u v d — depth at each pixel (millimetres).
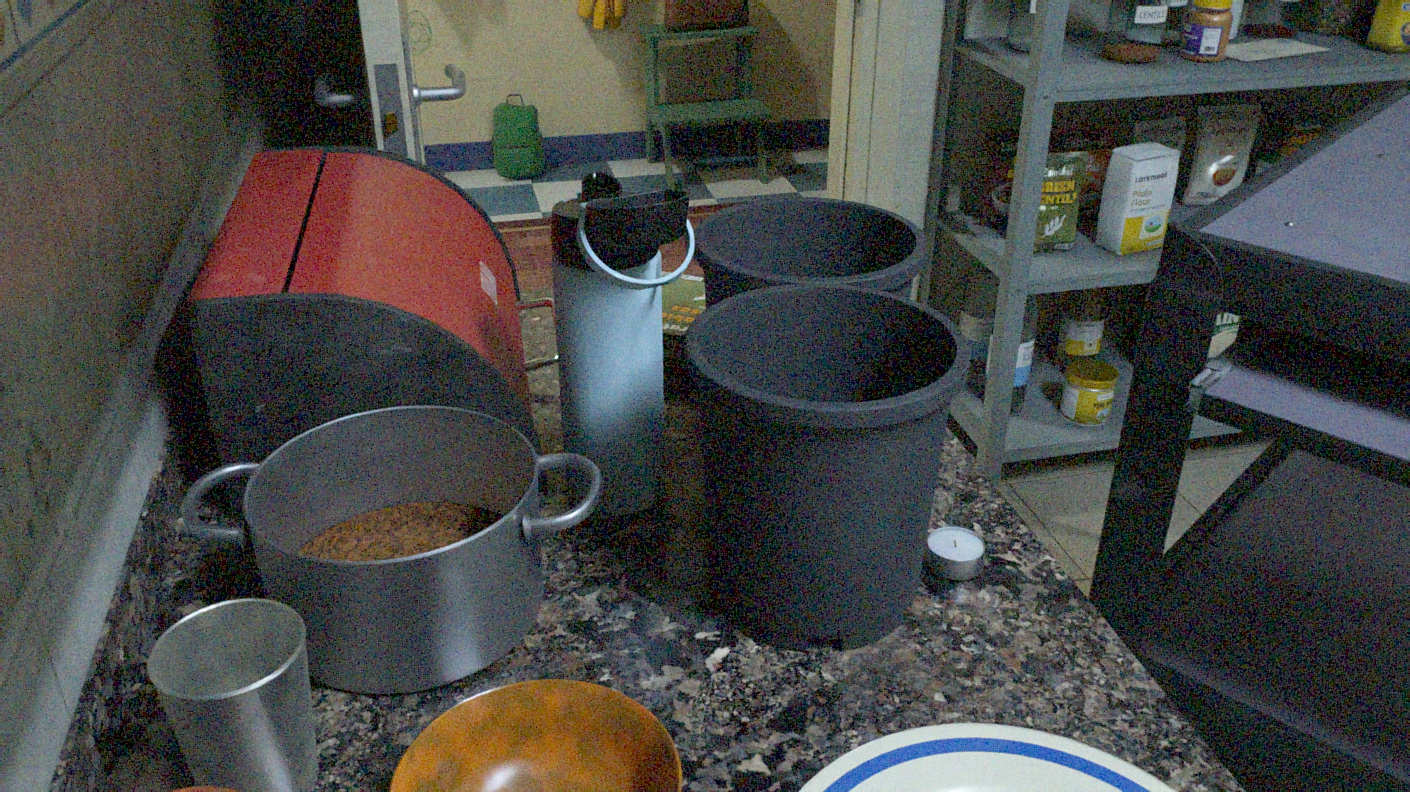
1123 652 710
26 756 531
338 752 639
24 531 558
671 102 4267
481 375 812
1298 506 1217
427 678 671
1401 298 758
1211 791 615
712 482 694
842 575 676
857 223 887
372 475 787
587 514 687
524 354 1060
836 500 647
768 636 712
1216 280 836
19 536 551
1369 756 915
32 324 598
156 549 766
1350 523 1190
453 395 815
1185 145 2564
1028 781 602
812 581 678
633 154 4412
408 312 785
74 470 637
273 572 654
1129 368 2648
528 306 1038
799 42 4368
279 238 851
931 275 2550
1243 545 1158
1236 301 833
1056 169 2215
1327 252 819
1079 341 2563
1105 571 987
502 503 788
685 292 1094
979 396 2533
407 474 795
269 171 987
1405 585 1102
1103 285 2205
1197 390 837
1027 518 2356
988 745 618
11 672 525
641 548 802
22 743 528
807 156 4452
